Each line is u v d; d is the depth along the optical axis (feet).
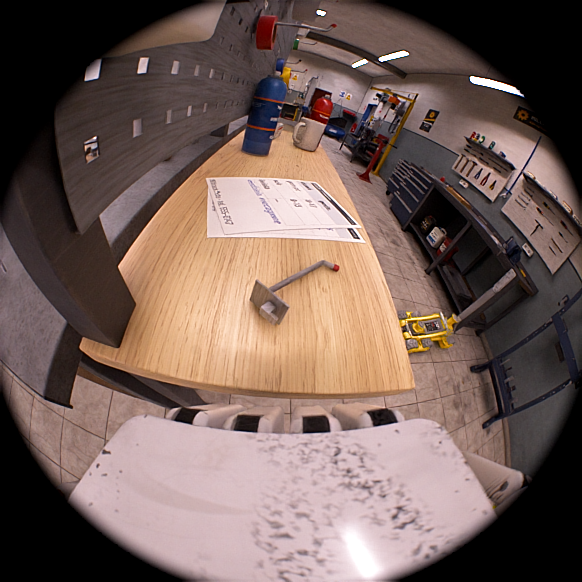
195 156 1.050
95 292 0.262
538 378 2.921
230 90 0.561
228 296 0.537
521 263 4.279
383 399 3.544
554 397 1.975
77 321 0.265
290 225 0.808
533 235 3.648
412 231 8.934
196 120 0.432
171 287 0.499
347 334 0.575
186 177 1.008
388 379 0.520
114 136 0.174
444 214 7.867
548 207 2.696
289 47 1.369
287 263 0.676
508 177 4.332
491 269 5.786
